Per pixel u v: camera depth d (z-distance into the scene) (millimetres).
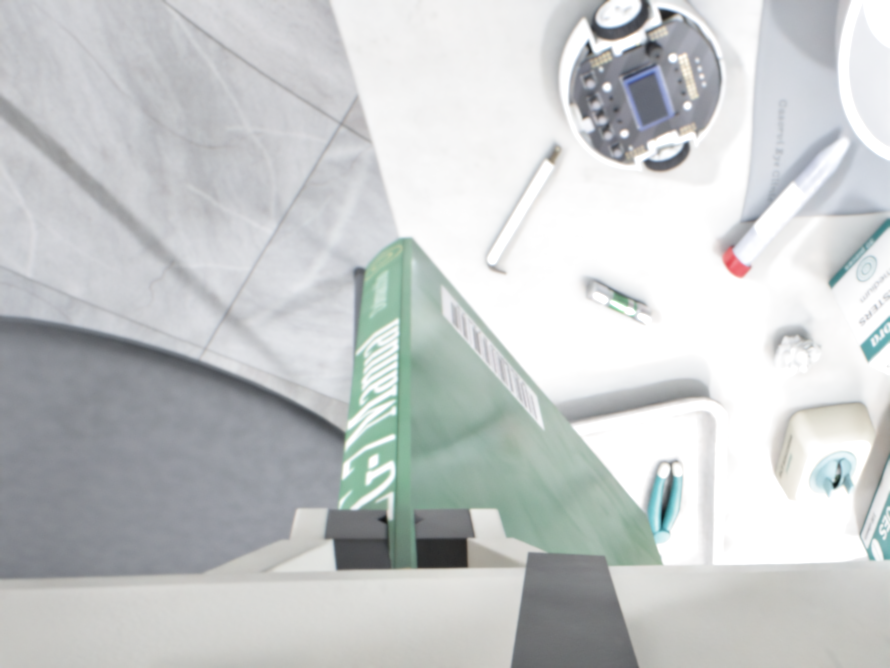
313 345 1506
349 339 1517
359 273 1404
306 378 1559
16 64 1097
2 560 1088
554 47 506
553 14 491
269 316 1435
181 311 1381
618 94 517
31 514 1036
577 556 124
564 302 661
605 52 495
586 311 673
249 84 1145
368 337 261
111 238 1259
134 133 1161
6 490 994
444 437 228
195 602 101
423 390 234
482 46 495
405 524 181
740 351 752
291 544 139
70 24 1075
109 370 949
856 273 692
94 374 943
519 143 550
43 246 1249
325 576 111
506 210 586
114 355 948
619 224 619
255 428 1072
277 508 1153
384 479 195
